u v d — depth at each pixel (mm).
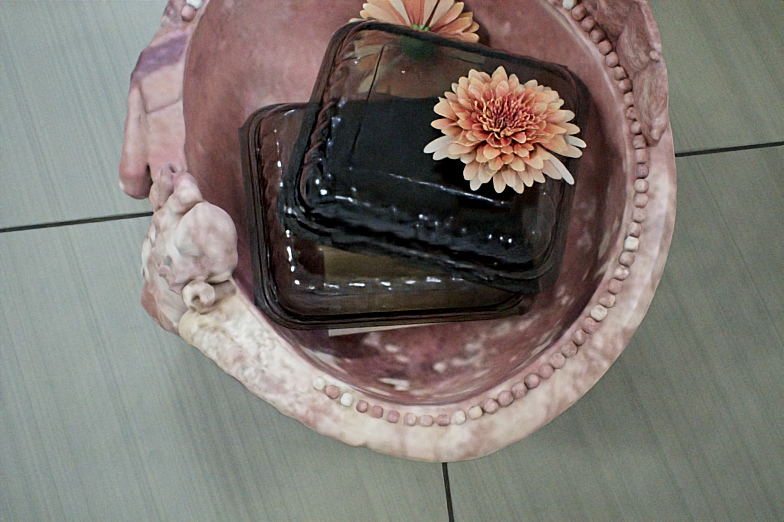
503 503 1266
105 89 1397
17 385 1305
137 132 1101
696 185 1359
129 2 1427
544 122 1046
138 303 1328
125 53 1409
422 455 1040
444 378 1132
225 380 1304
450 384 1122
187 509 1268
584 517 1262
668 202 1096
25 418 1295
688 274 1331
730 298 1324
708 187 1358
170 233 1075
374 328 1156
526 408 1044
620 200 1102
